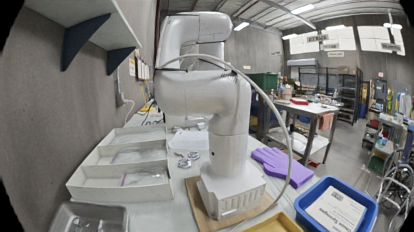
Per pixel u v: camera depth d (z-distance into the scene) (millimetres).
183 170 421
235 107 217
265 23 8774
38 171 110
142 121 1014
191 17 260
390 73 2109
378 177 737
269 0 4933
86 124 440
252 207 245
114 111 816
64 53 242
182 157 493
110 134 594
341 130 2680
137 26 1439
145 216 230
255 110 2587
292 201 254
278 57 10124
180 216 244
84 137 410
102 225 165
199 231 202
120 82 966
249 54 9203
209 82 206
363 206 119
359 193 147
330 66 6337
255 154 470
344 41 4772
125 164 344
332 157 1666
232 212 221
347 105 3151
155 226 208
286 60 10141
